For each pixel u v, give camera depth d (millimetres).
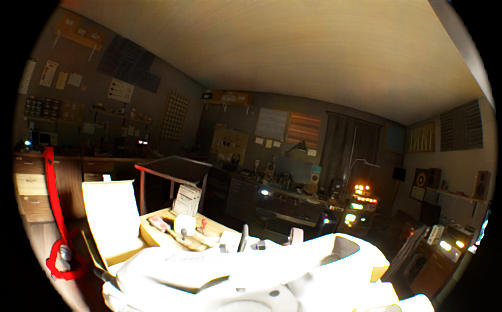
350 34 786
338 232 1751
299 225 2379
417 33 293
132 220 328
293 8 741
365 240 1769
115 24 693
